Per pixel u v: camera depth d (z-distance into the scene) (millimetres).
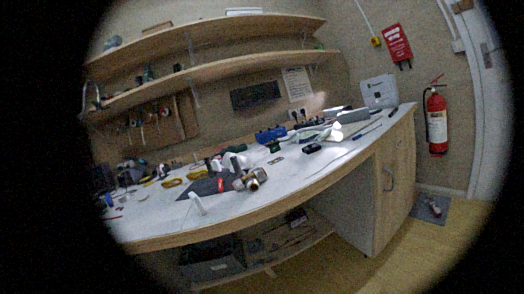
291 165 347
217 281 336
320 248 681
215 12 779
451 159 551
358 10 918
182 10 649
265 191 242
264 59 742
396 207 473
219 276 363
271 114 947
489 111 296
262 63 794
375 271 373
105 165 264
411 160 546
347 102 1276
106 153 340
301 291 373
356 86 1261
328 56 1001
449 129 560
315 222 785
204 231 142
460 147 488
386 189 388
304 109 992
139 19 469
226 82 823
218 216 172
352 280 372
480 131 352
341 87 1256
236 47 859
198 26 555
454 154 530
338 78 1249
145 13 488
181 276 268
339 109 910
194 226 141
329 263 536
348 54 1216
